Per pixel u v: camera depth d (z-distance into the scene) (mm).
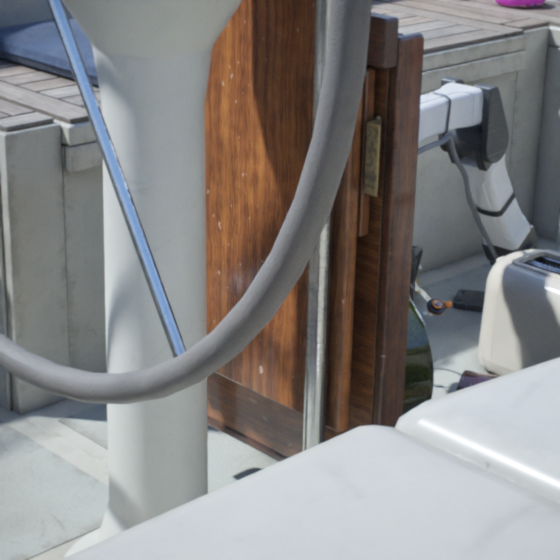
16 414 1999
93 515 1744
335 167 1001
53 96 2013
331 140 988
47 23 2257
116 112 1383
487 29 2550
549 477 312
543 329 2051
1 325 1963
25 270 1932
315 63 1385
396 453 316
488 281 2125
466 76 2462
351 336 1499
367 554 277
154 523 287
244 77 1503
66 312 2003
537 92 2655
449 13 2685
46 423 1975
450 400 342
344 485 302
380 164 1443
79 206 1966
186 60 1357
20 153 1871
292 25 1430
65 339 2016
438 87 2416
